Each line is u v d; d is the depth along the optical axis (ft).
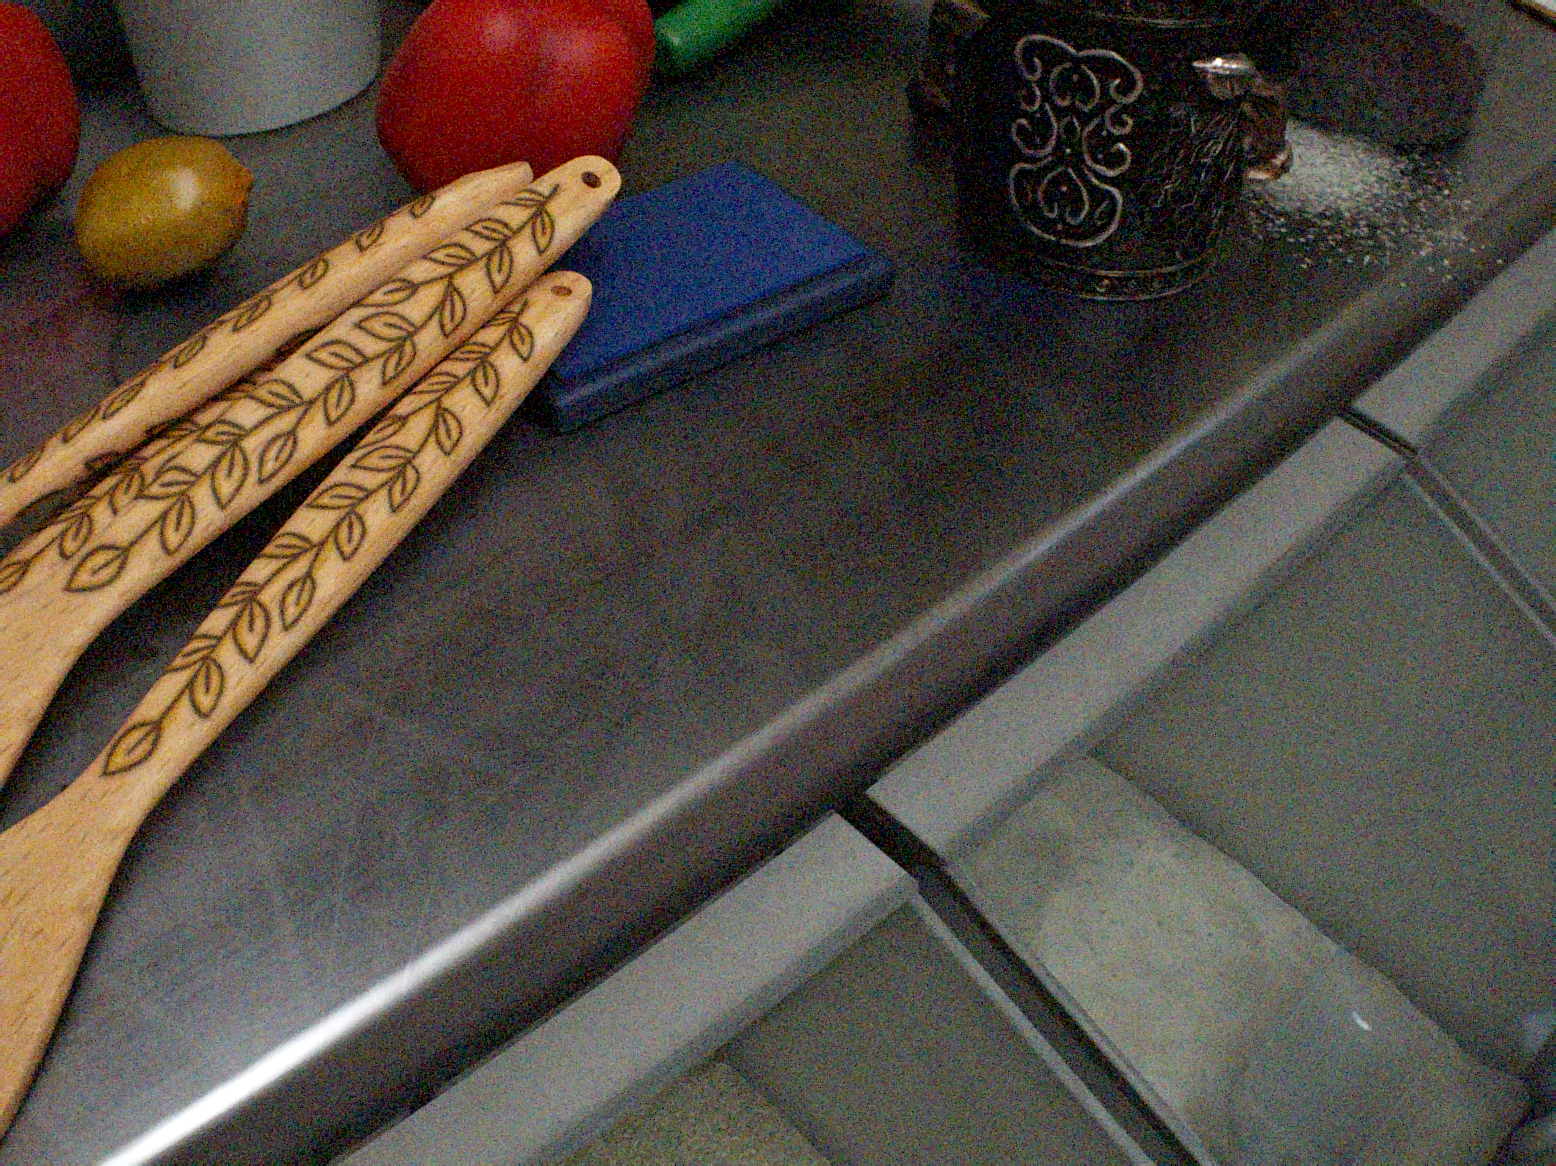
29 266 1.528
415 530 1.221
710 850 1.083
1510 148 1.714
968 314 1.423
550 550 1.203
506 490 1.254
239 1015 0.911
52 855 0.936
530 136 1.418
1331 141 1.691
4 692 1.003
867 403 1.329
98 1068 0.877
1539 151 1.716
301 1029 0.906
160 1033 0.898
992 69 1.354
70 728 1.074
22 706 1.005
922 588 1.174
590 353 1.309
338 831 1.012
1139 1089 1.675
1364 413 2.356
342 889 0.980
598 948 1.051
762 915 1.717
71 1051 0.883
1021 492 1.250
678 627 1.144
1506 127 1.753
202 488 1.101
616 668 1.116
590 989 1.066
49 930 0.904
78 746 1.061
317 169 1.642
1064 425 1.309
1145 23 1.232
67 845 0.942
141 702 1.018
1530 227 1.727
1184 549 2.130
